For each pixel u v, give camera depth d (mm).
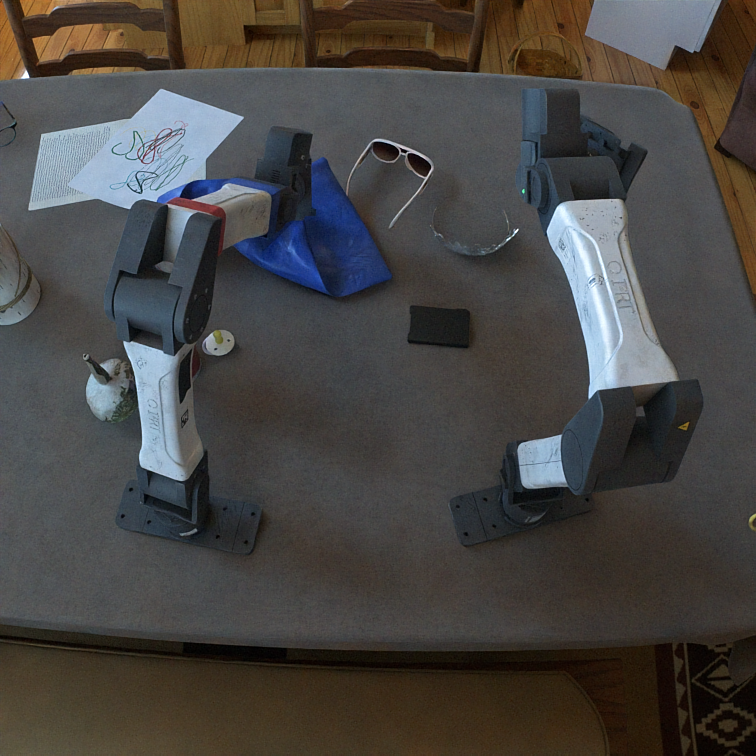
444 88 1343
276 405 1017
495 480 972
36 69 1588
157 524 918
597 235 584
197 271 636
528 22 2673
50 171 1225
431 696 1074
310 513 944
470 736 1044
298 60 2511
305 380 1037
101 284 1108
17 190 1204
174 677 1075
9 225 1165
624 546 931
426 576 908
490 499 949
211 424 1000
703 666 1550
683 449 561
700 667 1549
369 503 953
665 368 539
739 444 1005
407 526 939
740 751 1455
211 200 719
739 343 1086
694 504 960
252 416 1007
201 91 1328
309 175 1000
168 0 1453
